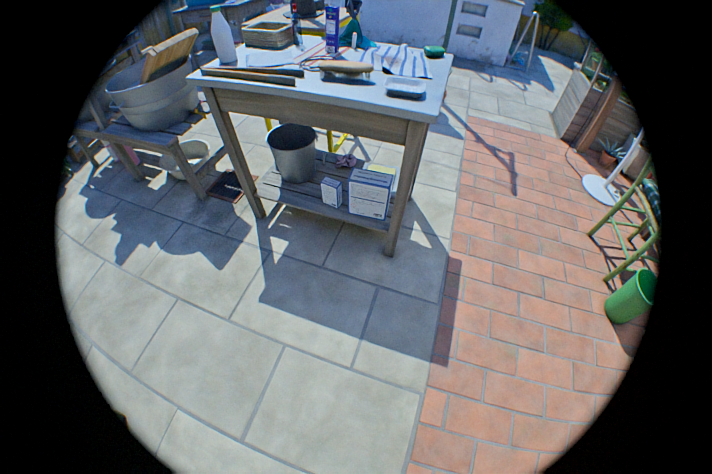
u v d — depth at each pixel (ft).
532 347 3.641
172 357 3.451
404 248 4.666
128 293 3.989
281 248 4.609
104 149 6.446
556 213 5.272
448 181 5.751
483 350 3.634
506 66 10.278
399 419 3.119
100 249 4.485
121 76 4.032
